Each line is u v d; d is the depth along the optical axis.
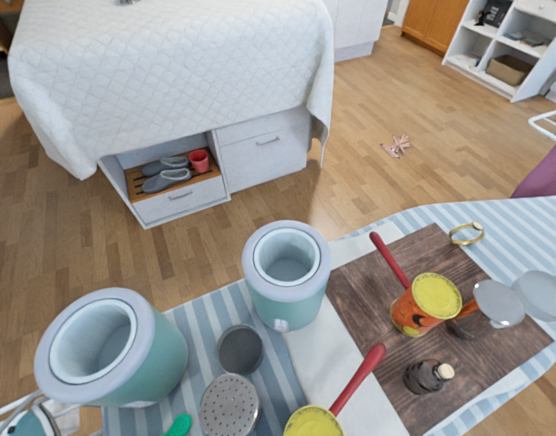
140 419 0.387
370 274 0.522
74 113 1.027
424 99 2.597
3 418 1.114
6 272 1.501
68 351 0.309
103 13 1.041
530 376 0.422
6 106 2.482
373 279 0.515
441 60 3.100
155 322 0.321
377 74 2.891
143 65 1.006
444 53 3.102
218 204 1.799
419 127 2.325
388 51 3.238
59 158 1.148
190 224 1.701
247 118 1.365
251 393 0.325
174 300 1.411
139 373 0.297
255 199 1.826
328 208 1.783
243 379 0.334
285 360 0.433
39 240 1.625
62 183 1.908
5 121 2.343
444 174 1.982
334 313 0.478
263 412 0.392
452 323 0.449
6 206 1.781
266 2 1.146
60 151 1.044
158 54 1.004
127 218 1.727
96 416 1.119
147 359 0.302
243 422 0.309
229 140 1.470
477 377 0.419
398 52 3.222
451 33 2.922
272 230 0.385
